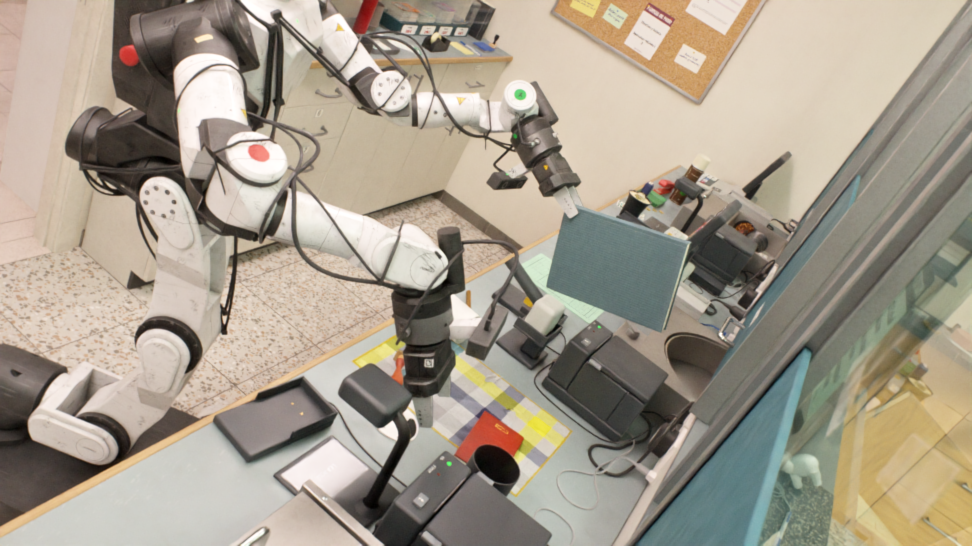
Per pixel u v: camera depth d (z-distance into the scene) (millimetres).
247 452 1096
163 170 1393
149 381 1605
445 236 1091
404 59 3001
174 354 1564
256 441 1119
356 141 3122
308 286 3079
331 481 1131
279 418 1175
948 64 1669
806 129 3311
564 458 1435
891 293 717
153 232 1619
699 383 1889
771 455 557
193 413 2300
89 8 2173
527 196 4020
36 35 2459
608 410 1524
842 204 1599
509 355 1634
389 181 3602
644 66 3551
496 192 4100
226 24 1074
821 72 3226
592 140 3775
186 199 1419
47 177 2485
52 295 2426
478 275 1857
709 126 3498
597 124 3742
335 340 2880
